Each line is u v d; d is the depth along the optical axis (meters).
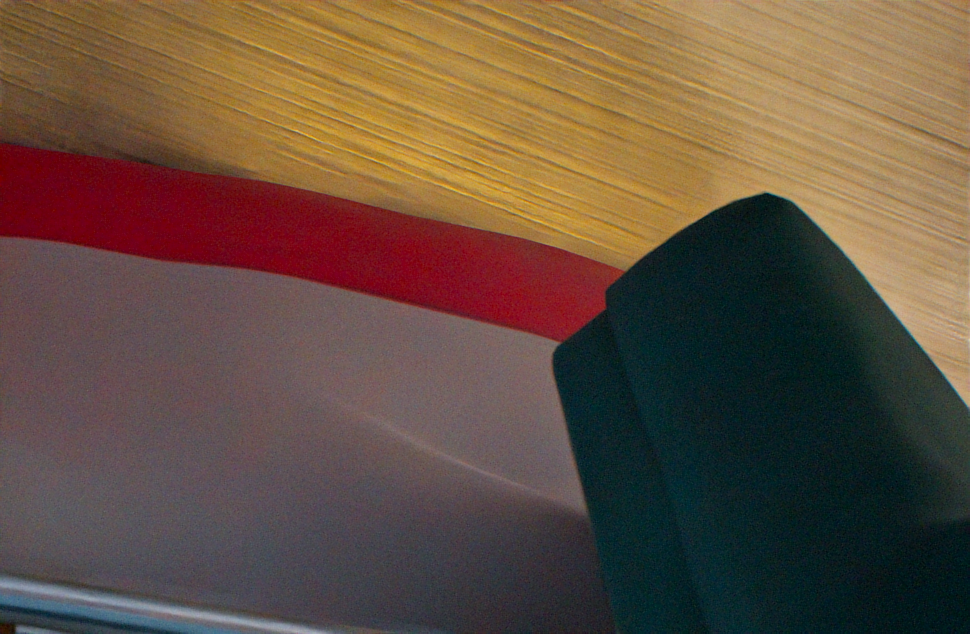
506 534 0.101
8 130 0.182
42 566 0.091
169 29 0.182
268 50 0.183
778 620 0.066
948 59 0.190
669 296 0.089
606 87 0.187
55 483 0.096
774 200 0.093
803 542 0.069
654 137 0.188
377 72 0.184
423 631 0.092
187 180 0.152
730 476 0.076
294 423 0.109
